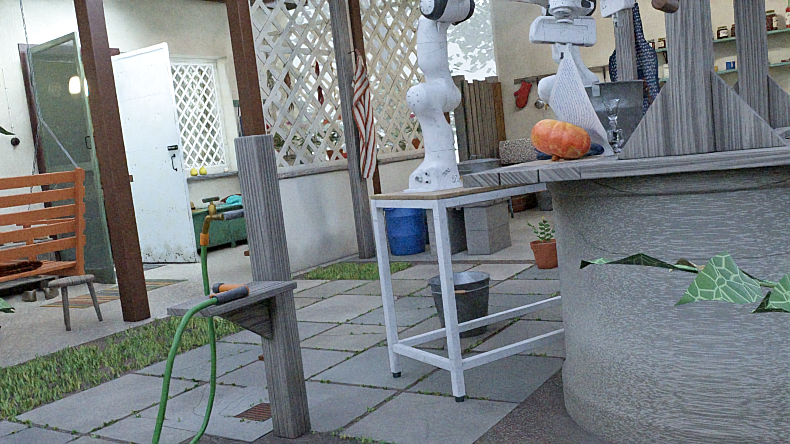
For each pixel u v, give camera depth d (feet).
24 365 12.192
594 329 6.970
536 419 7.679
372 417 8.243
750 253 5.848
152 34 25.401
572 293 7.298
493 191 8.547
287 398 7.845
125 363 11.645
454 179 8.885
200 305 6.532
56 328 15.398
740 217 5.840
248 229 7.780
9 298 20.350
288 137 19.321
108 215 15.046
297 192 19.324
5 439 8.915
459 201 8.297
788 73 23.141
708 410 6.173
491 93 27.663
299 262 19.293
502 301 13.135
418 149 24.524
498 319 10.389
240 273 20.053
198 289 18.233
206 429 8.448
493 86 27.822
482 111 27.003
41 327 15.693
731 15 23.764
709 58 5.867
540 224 16.009
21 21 21.578
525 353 9.943
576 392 7.374
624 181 6.307
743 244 5.859
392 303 9.460
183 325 6.395
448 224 18.931
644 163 5.925
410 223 19.754
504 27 28.019
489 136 27.401
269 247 7.677
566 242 7.281
